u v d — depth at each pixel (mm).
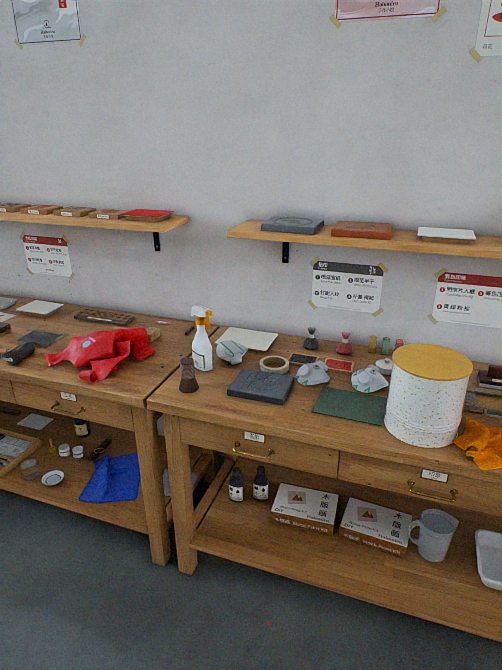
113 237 1964
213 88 1587
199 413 1383
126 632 1585
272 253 1751
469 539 1717
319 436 1269
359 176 1540
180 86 1622
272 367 1614
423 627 1592
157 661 1499
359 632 1579
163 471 2063
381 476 1308
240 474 2042
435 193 1483
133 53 1632
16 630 1592
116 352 1677
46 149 1906
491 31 1276
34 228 2088
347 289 1706
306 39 1435
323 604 1672
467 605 1484
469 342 1632
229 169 1680
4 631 1589
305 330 1830
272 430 1315
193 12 1514
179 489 1612
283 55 1475
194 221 1808
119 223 1690
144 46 1610
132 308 2078
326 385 1503
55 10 1665
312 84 1479
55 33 1698
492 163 1398
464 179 1440
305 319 1812
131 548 1897
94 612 1650
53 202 1998
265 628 1594
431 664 1483
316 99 1493
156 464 1637
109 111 1748
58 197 1979
